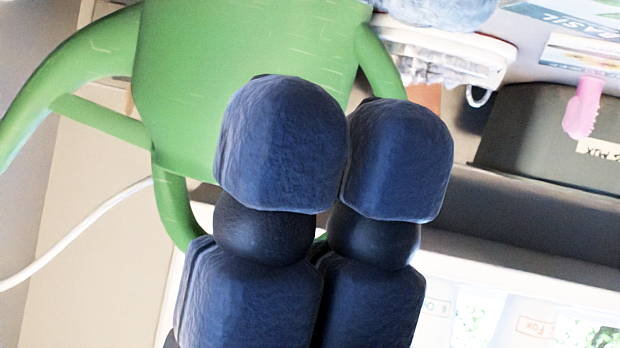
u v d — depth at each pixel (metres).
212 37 0.332
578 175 0.557
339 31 0.337
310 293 0.083
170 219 0.384
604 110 0.558
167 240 0.779
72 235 0.382
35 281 0.779
